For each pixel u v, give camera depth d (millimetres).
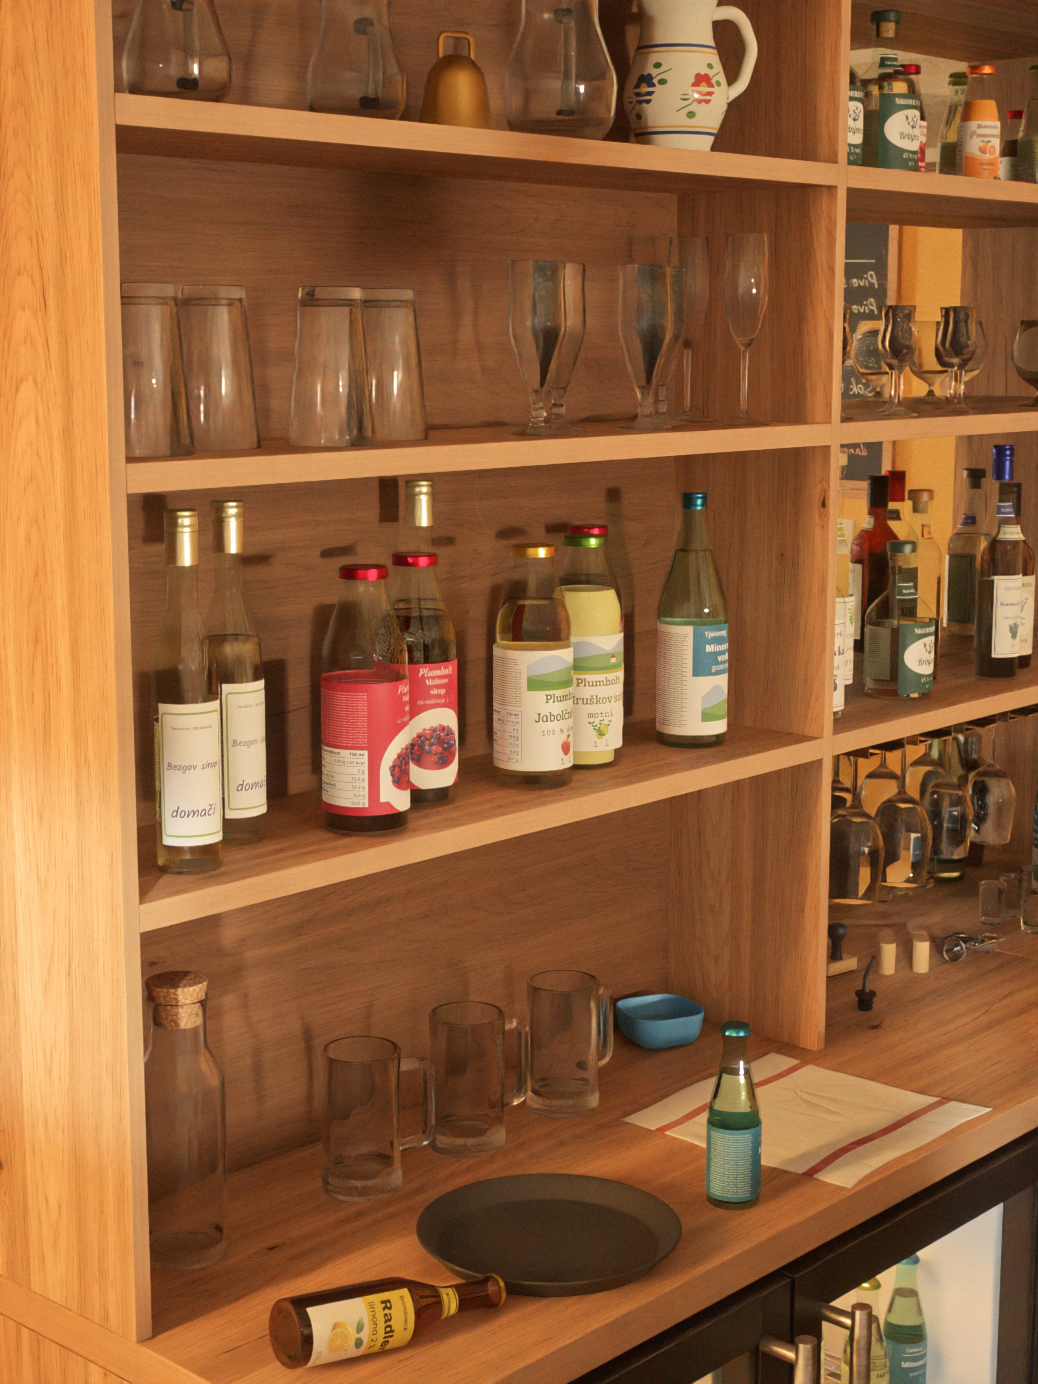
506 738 2298
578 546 2382
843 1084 2551
